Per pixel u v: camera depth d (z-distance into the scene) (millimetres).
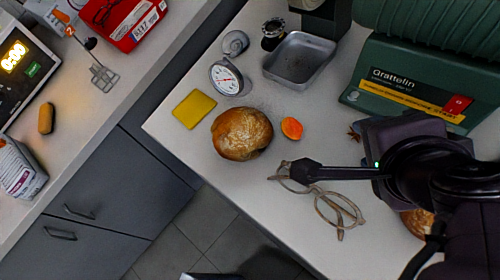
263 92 517
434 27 277
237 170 488
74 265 1024
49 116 756
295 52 512
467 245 164
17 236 722
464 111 334
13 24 710
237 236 1281
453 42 280
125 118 753
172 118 594
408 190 250
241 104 530
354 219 380
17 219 708
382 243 364
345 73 461
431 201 236
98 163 788
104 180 849
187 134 562
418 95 361
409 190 249
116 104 689
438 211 215
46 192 698
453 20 264
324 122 449
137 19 754
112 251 1150
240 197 469
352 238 380
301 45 511
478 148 353
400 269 347
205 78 591
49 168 720
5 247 718
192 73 612
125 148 825
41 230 798
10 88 796
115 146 792
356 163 409
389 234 364
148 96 760
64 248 922
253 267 1206
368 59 375
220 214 1353
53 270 955
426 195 237
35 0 913
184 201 1322
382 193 311
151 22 708
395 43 342
